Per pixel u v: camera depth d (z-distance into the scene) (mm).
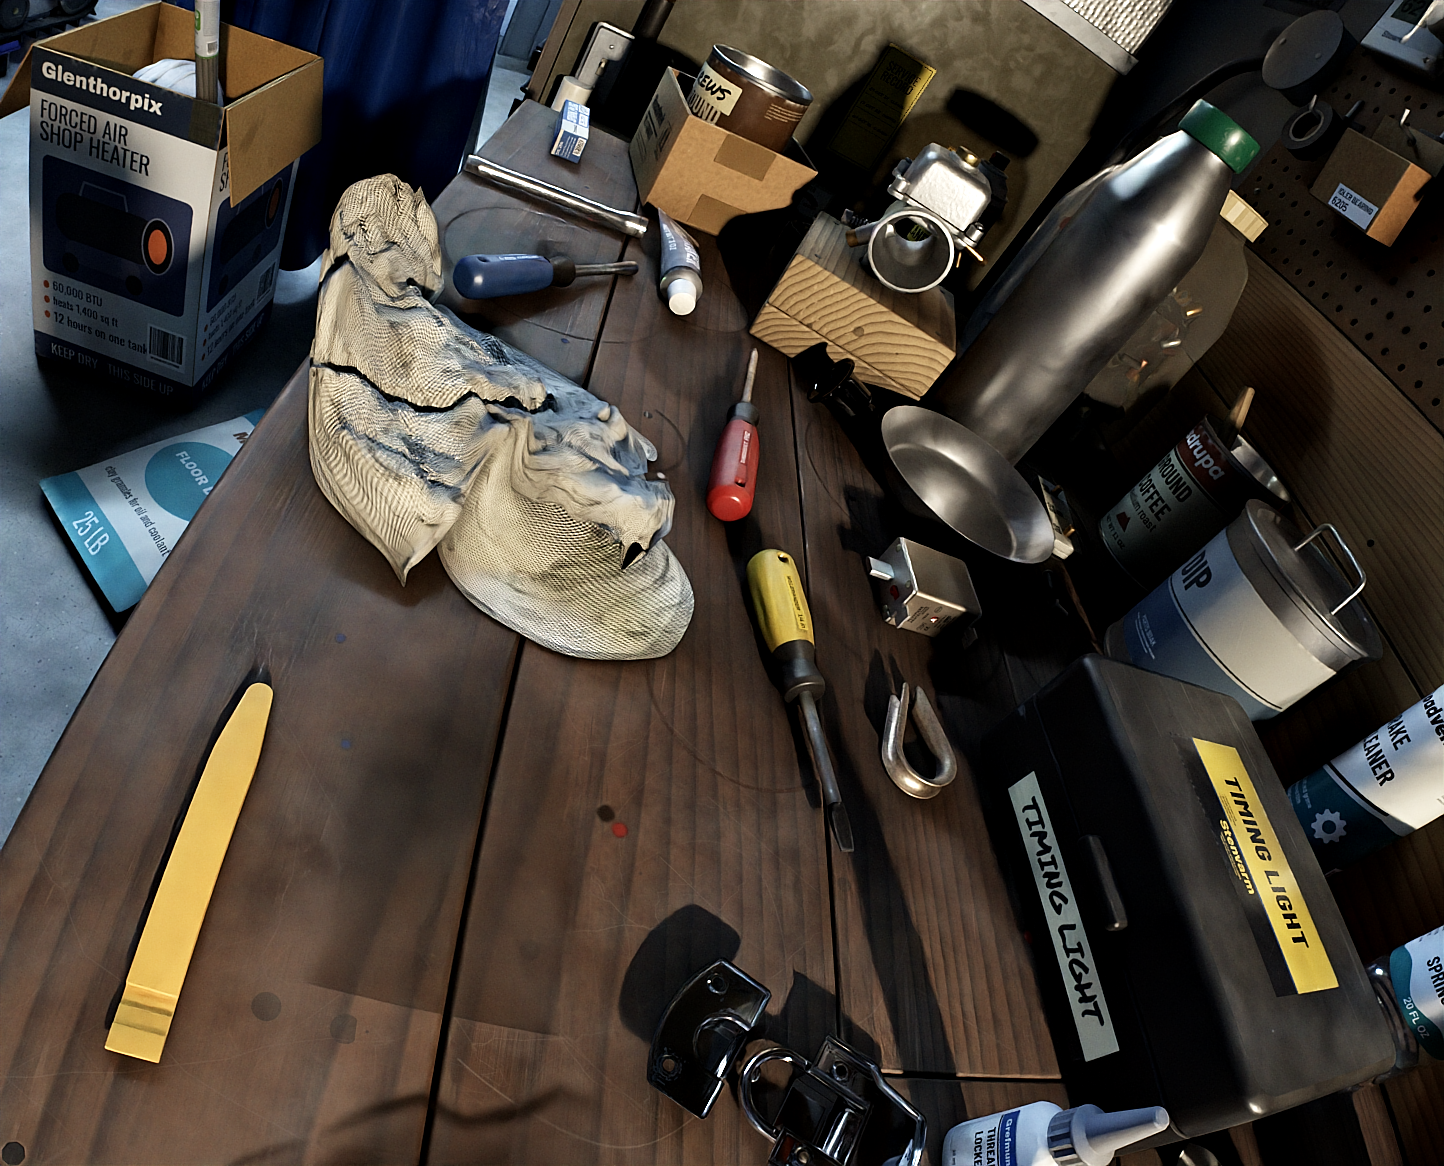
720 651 383
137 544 1160
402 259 386
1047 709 387
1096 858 325
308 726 262
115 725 227
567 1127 219
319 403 326
